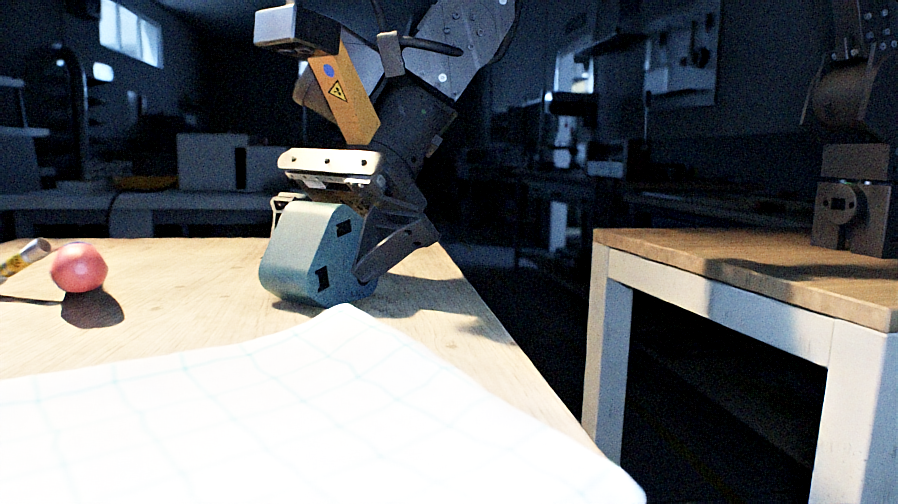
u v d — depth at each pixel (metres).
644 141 2.743
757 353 2.563
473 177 7.480
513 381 0.276
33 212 1.361
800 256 0.530
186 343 0.320
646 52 4.100
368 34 9.978
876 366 0.350
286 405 0.197
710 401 2.489
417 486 0.147
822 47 2.495
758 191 2.652
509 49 8.252
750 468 1.939
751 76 2.987
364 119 0.446
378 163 0.409
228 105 10.788
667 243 0.596
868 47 0.514
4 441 0.165
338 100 0.439
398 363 0.220
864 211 0.541
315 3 7.928
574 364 2.922
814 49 2.542
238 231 7.574
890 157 0.514
